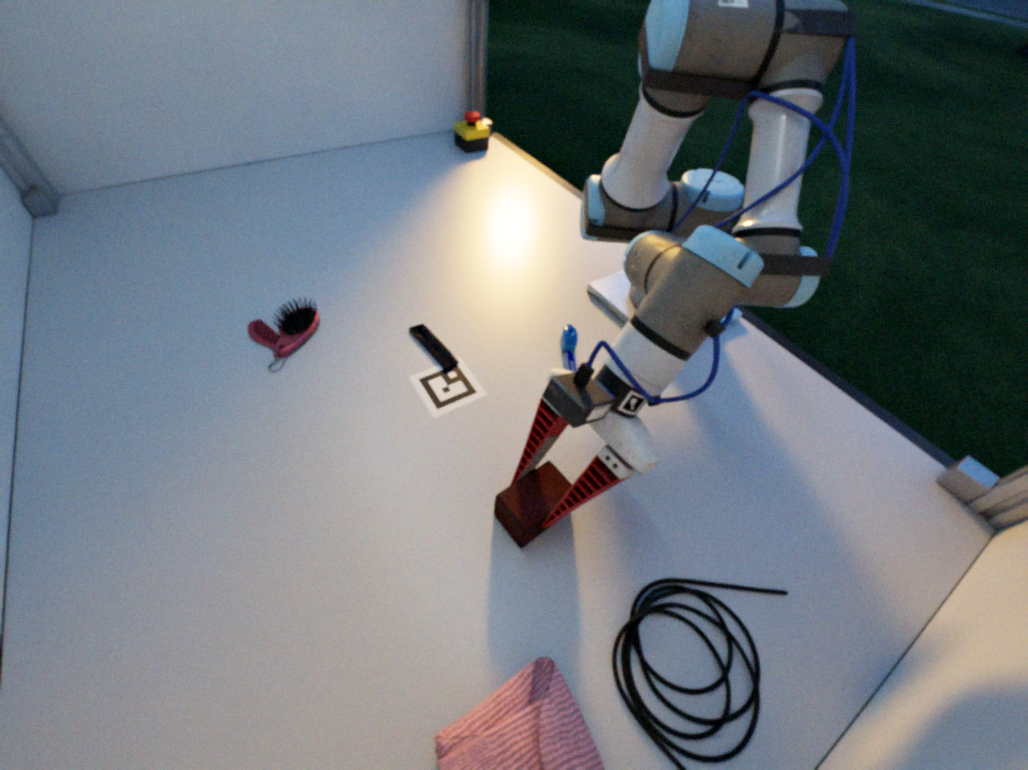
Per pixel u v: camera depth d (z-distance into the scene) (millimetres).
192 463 512
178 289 707
